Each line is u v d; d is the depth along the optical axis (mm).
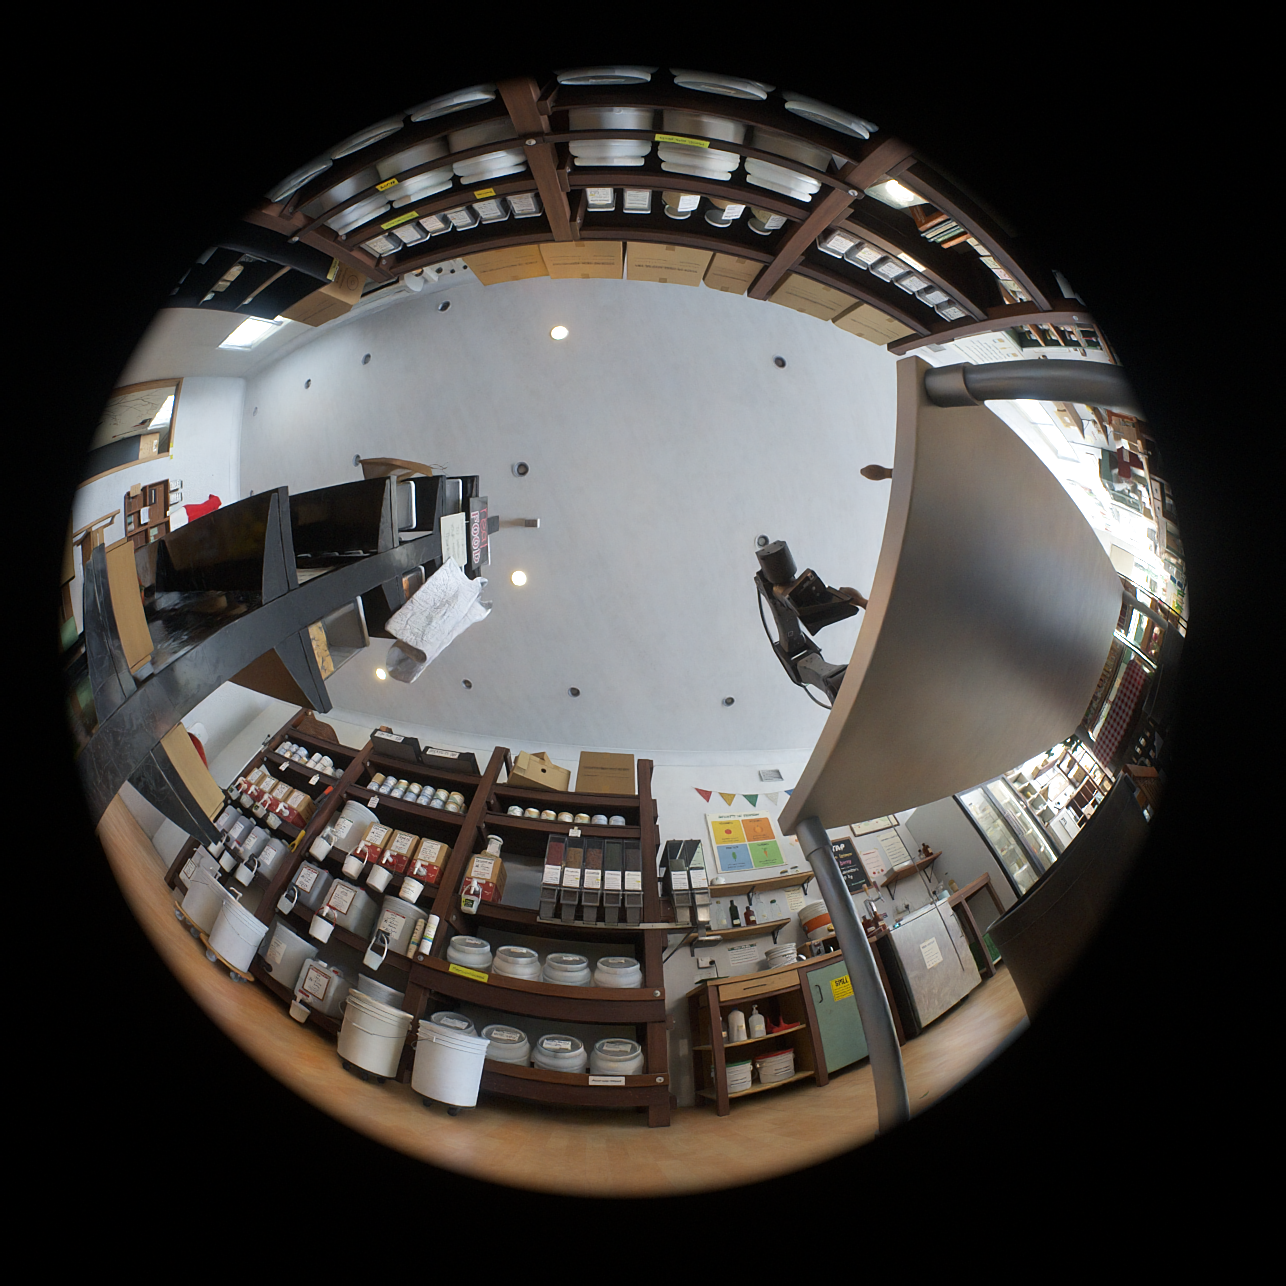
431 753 2299
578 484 2403
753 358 1966
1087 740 413
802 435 2199
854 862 2113
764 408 2133
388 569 736
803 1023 827
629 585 2717
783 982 1035
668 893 1594
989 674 352
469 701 3182
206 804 202
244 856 974
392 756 2314
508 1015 1082
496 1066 544
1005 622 315
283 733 2148
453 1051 467
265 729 2691
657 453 2309
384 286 1246
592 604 2781
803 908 1673
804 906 1841
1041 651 338
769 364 1976
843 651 2952
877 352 1791
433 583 974
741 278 1170
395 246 659
